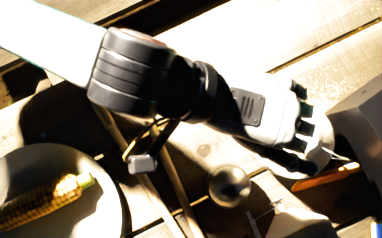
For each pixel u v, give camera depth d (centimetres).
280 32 76.3
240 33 76.2
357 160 71.1
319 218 65.0
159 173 74.2
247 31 76.2
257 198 74.1
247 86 45.3
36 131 74.3
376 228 73.1
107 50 39.5
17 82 148.6
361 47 76.4
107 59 39.0
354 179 74.6
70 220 72.9
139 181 74.0
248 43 76.1
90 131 74.5
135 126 74.7
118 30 38.9
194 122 44.1
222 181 67.3
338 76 75.9
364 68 76.1
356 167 66.6
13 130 74.3
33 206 68.5
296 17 76.6
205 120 44.4
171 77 42.1
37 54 44.8
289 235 62.9
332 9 76.8
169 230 73.5
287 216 66.5
